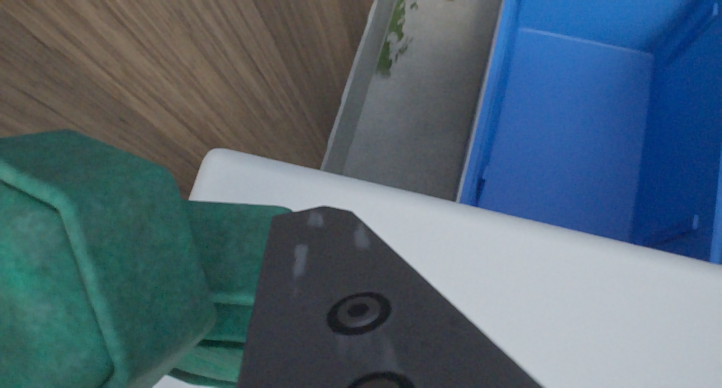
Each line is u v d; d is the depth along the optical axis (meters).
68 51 0.325
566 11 1.069
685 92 0.913
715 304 0.291
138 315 0.072
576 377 0.290
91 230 0.067
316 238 0.084
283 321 0.065
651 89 1.082
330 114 0.957
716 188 0.735
